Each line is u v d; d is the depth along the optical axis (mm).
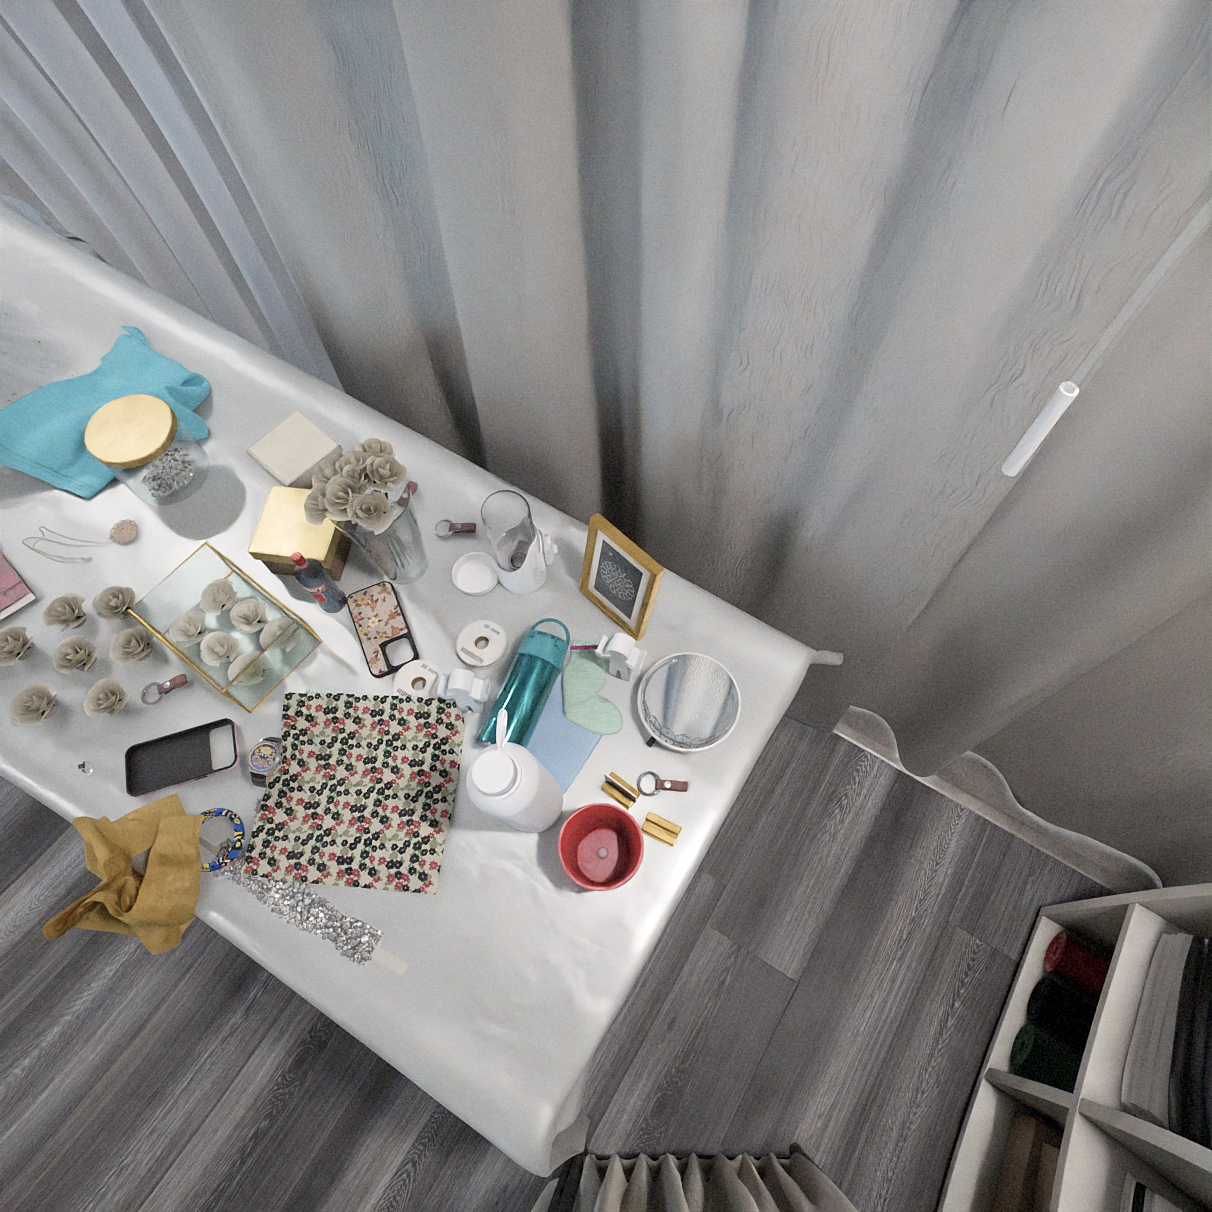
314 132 1128
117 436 1239
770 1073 1655
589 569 1212
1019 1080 1489
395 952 1054
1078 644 1183
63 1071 1669
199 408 1418
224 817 1125
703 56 709
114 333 1488
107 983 1726
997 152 648
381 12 975
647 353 1088
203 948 1751
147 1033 1687
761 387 1024
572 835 1062
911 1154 1600
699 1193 1264
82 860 1827
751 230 828
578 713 1181
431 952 1054
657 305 991
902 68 670
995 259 734
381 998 1029
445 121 921
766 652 1222
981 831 1856
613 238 1057
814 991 1718
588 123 913
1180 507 938
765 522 1332
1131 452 973
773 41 670
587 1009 1024
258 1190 1582
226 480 1356
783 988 1720
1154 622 1072
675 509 1380
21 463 1319
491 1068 998
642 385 1171
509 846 1109
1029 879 1813
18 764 1151
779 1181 1318
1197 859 1677
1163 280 674
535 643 1154
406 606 1260
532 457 1473
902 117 703
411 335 1466
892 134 719
